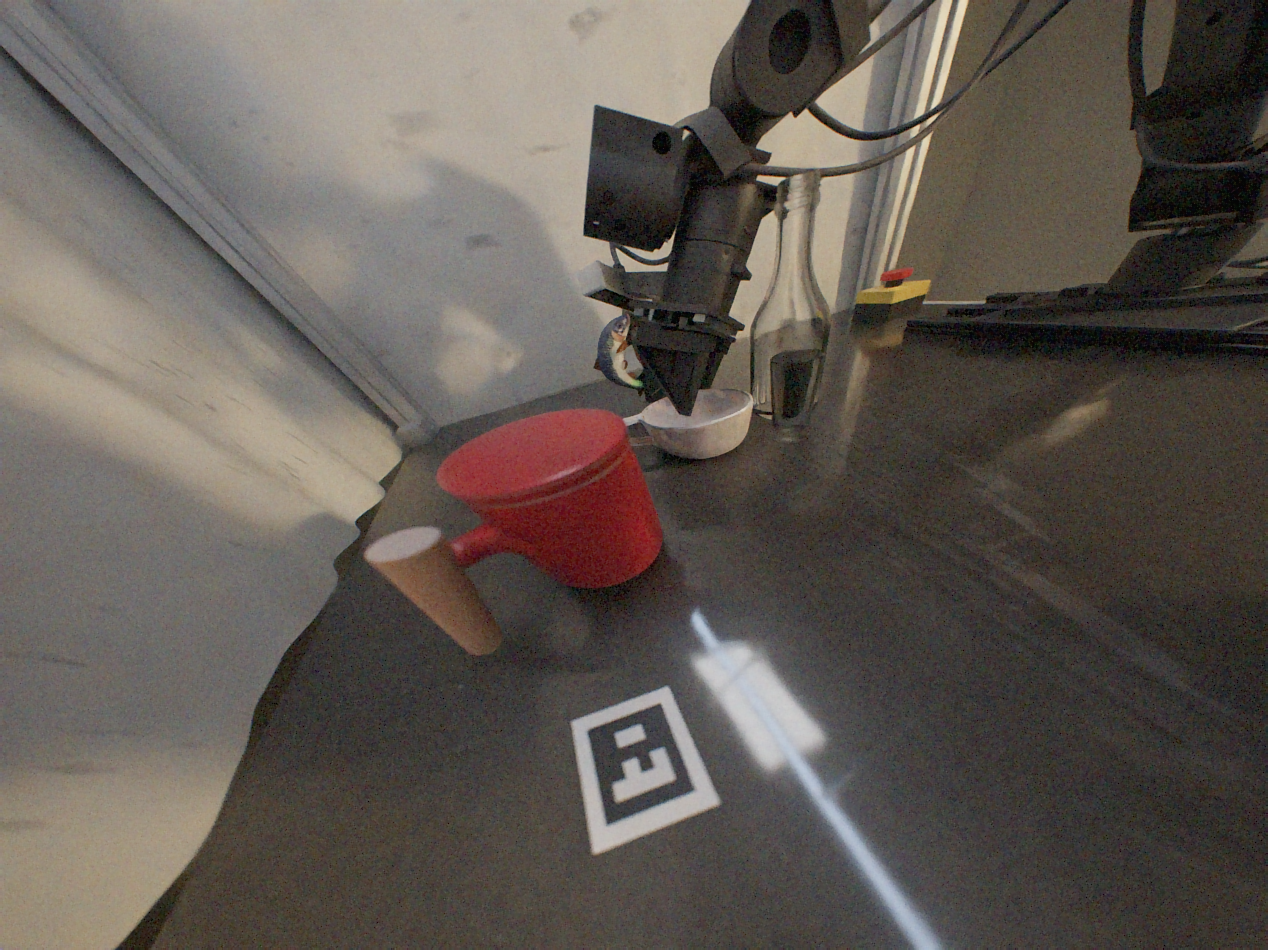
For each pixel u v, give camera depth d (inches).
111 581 6.20
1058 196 49.57
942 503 7.92
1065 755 4.16
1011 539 6.77
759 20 6.81
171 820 5.17
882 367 15.29
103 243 9.71
